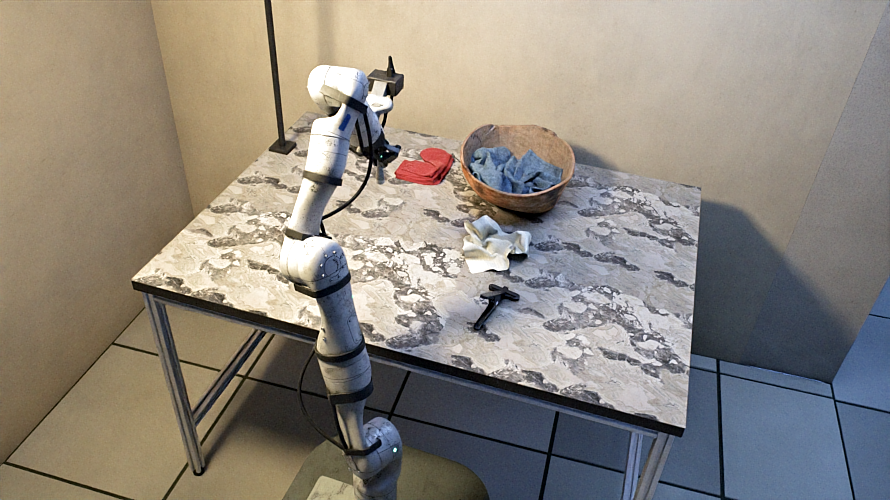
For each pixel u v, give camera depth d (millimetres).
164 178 2585
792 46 1874
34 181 1992
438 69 2183
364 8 2135
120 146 2316
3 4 1781
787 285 2283
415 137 2199
